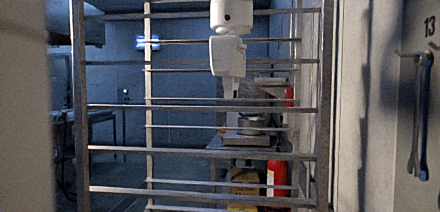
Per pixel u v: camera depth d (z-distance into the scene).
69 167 3.740
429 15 0.409
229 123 2.996
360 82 0.714
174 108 0.756
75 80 0.766
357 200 0.724
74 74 0.765
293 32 1.968
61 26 3.208
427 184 0.408
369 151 0.653
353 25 0.770
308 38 1.414
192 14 0.733
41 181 0.072
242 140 2.257
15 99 0.061
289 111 0.714
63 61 7.424
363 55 0.696
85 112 0.784
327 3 0.661
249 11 0.560
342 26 0.860
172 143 6.154
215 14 0.559
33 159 0.068
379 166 0.600
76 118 0.772
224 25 0.559
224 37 0.504
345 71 0.832
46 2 2.974
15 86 0.061
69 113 4.327
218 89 4.164
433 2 0.400
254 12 0.711
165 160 5.177
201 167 4.745
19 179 0.062
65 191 3.164
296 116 1.177
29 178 0.066
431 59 0.402
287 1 2.359
